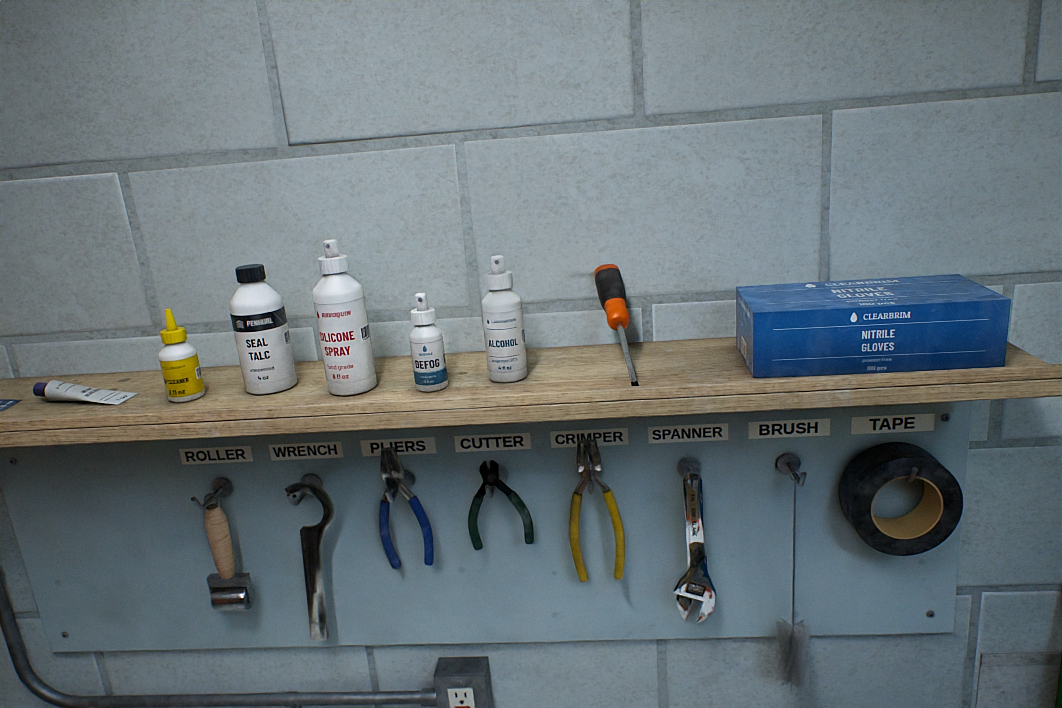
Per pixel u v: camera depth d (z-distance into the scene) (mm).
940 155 850
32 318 987
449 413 766
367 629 1070
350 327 809
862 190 867
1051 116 831
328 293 796
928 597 992
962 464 936
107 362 998
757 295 823
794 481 922
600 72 851
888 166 858
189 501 1030
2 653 1150
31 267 967
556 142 877
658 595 1020
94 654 1140
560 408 756
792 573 996
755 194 878
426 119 879
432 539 979
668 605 1023
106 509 1043
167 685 1145
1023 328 900
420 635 1066
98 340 991
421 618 1058
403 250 927
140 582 1074
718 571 1003
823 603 1005
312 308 957
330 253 802
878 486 893
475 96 868
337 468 1000
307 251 936
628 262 911
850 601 1002
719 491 970
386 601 1054
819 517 970
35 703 1173
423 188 904
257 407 781
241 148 906
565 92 860
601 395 749
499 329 809
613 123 868
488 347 823
